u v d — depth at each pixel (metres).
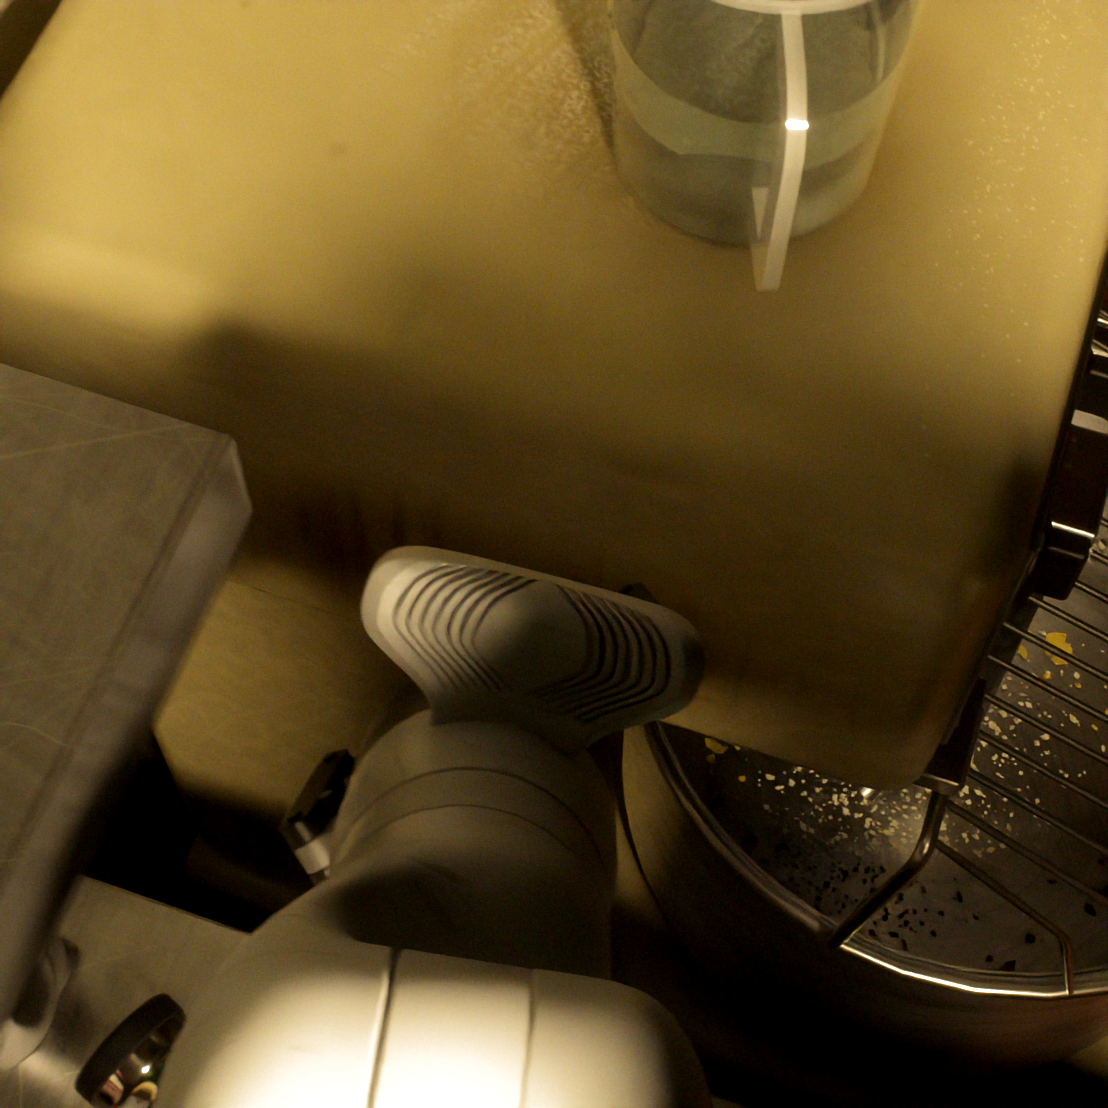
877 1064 1.251
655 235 0.774
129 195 0.776
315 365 0.754
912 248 0.775
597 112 0.802
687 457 0.732
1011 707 0.973
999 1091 1.305
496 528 0.810
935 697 0.816
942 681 0.802
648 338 0.752
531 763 0.520
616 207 0.780
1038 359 0.754
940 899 1.334
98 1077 0.862
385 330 0.750
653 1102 0.374
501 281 0.762
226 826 1.314
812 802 1.364
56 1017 0.921
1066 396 0.768
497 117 0.800
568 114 0.801
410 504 0.817
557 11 0.827
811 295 0.763
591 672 0.536
